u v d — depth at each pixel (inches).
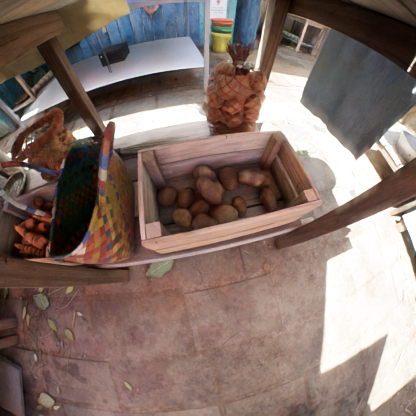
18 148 12.44
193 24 53.95
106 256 10.08
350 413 11.07
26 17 3.93
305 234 16.73
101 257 9.64
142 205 11.59
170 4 42.71
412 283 19.74
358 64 8.09
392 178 6.19
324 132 36.90
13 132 41.30
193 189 18.34
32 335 16.21
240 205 15.02
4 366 11.61
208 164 18.05
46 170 8.80
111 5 8.53
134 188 18.87
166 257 16.60
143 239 10.63
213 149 15.81
